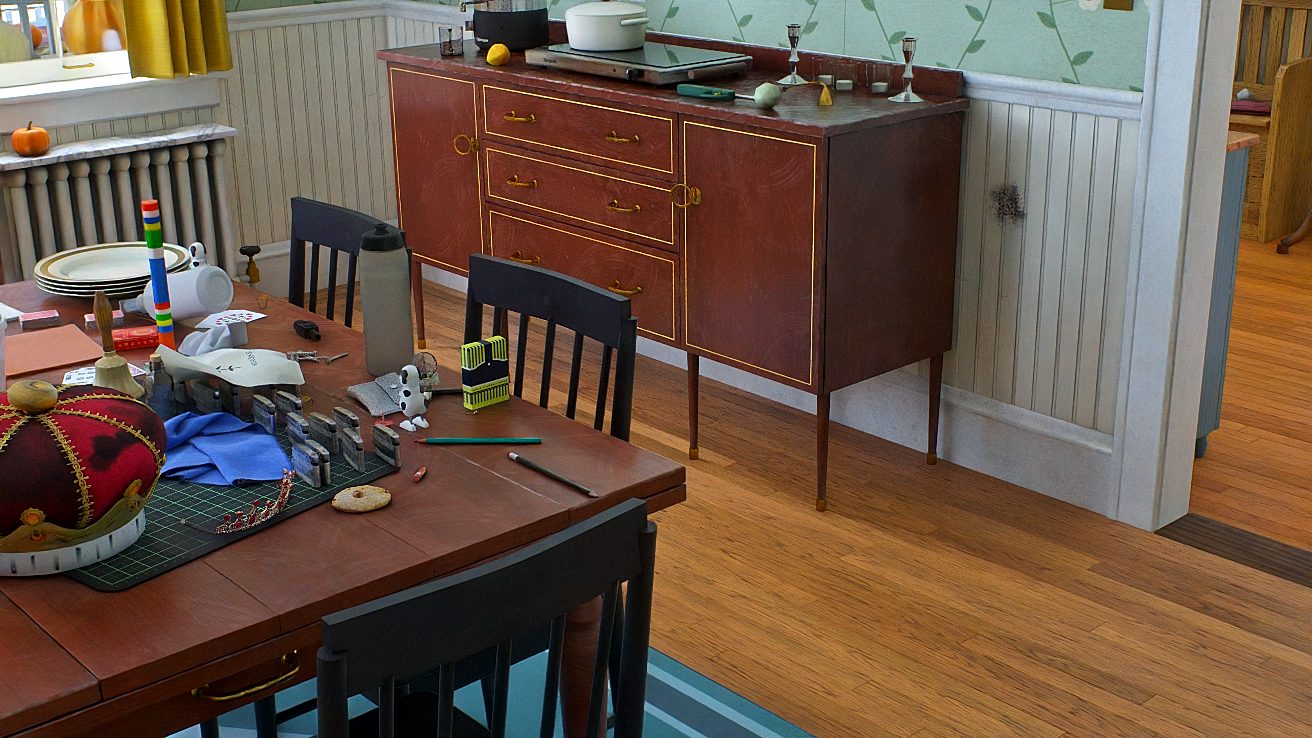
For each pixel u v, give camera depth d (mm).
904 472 3902
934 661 3026
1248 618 3168
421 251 4681
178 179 4933
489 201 4356
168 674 1591
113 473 1732
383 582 1745
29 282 2905
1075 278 3569
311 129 5372
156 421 1838
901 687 2938
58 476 1700
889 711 2860
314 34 5296
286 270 5421
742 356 3718
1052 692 2913
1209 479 3832
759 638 3123
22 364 2445
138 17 4808
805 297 3515
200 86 5054
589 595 1557
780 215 3515
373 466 2036
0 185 4720
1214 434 4108
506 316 4498
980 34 3616
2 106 4656
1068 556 3446
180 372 2189
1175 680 2946
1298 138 5901
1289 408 4278
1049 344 3665
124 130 4935
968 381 3874
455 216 4501
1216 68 3255
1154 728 2793
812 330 3522
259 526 1867
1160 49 3264
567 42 4673
